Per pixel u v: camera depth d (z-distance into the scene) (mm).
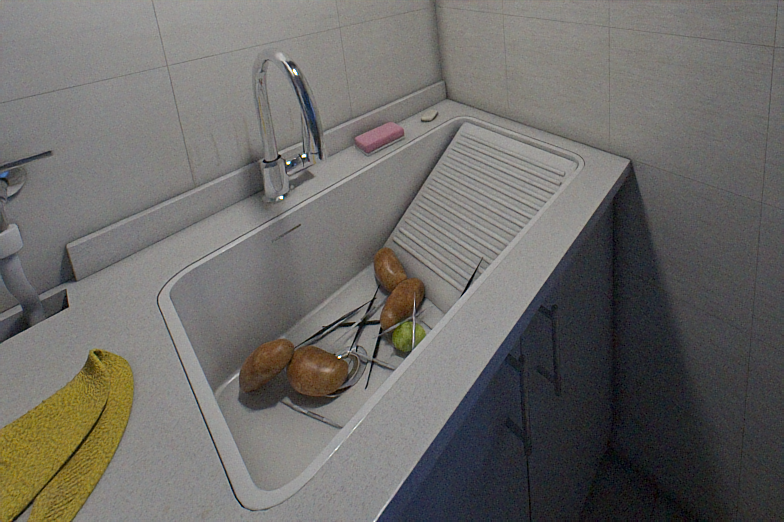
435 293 733
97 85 573
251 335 642
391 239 845
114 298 530
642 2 732
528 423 515
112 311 511
